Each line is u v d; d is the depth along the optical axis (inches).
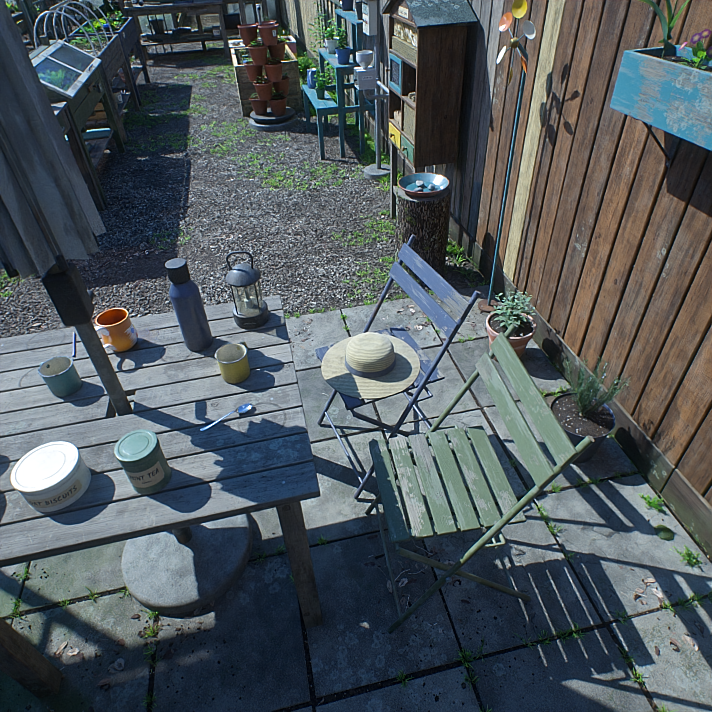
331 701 56.58
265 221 149.48
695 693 55.67
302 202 159.22
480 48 103.96
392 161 137.00
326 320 110.82
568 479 77.01
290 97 233.61
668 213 64.14
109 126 205.24
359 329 107.84
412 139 118.11
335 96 235.98
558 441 44.97
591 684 56.64
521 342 92.39
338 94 174.47
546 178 88.91
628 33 65.59
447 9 101.95
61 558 70.82
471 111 112.77
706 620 61.22
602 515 72.26
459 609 63.25
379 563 68.22
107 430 49.76
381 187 165.45
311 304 116.28
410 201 107.71
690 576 65.30
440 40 103.05
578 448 43.38
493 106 102.75
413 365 71.27
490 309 110.44
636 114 57.15
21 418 51.53
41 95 36.02
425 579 66.29
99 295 122.89
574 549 68.57
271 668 59.16
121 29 241.65
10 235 36.39
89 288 125.63
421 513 53.63
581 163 78.92
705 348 62.09
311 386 95.03
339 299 117.04
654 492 74.96
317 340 105.54
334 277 124.52
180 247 139.73
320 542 70.72
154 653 60.86
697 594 63.58
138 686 58.42
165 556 67.28
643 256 69.57
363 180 170.47
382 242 136.62
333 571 67.67
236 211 155.63
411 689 56.93
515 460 80.10
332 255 132.27
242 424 49.58
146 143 210.83
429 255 114.82
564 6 76.91
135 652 61.18
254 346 58.81
